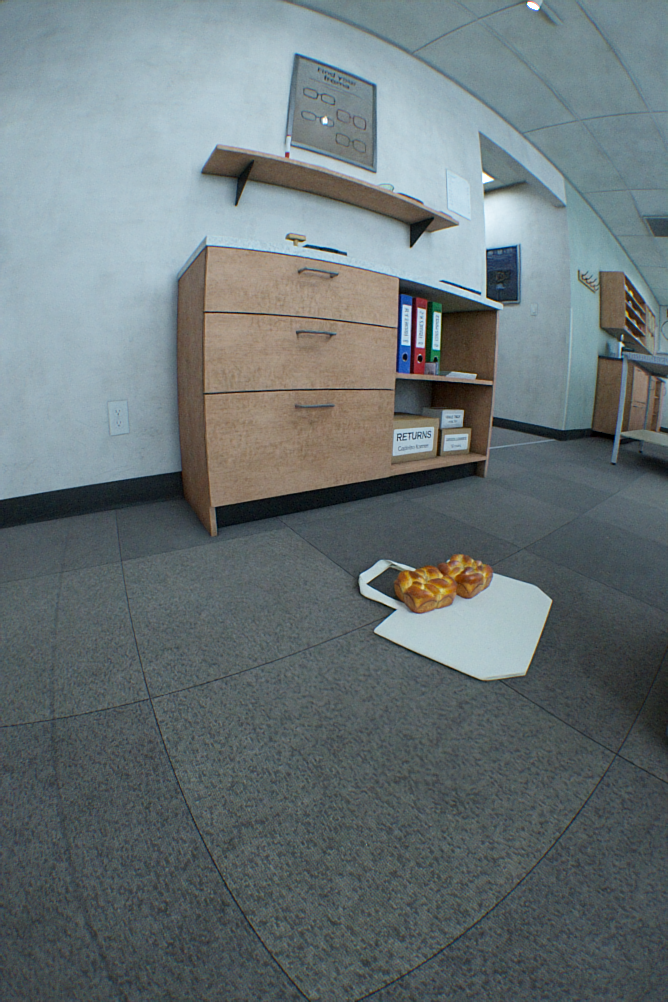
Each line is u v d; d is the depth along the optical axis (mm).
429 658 603
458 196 1688
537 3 453
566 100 1252
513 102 1479
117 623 634
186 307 1022
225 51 796
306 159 1203
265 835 296
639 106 950
